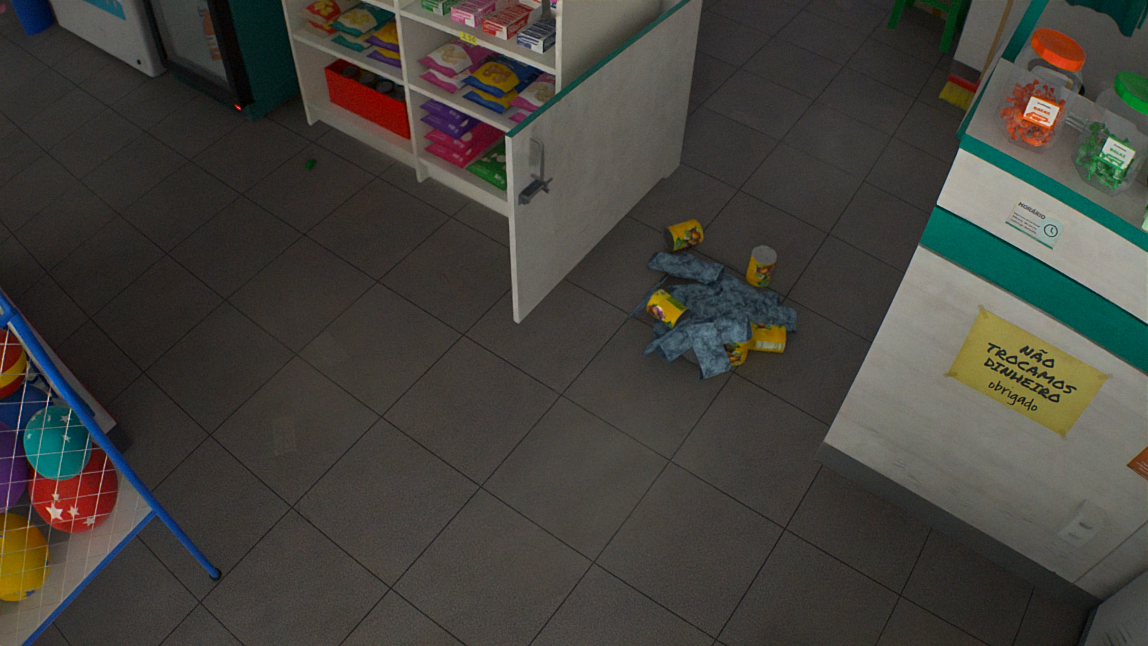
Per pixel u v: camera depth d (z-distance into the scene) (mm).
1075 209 1155
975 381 1549
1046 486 1590
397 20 2214
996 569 1853
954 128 3016
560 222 2146
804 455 2072
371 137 2775
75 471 1283
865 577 1853
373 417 2114
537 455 2058
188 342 2249
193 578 1796
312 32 2534
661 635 1766
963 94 3062
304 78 2742
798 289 2436
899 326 1594
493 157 2535
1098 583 1652
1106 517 1519
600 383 2203
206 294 2366
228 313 2321
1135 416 1323
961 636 1744
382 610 1783
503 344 2277
